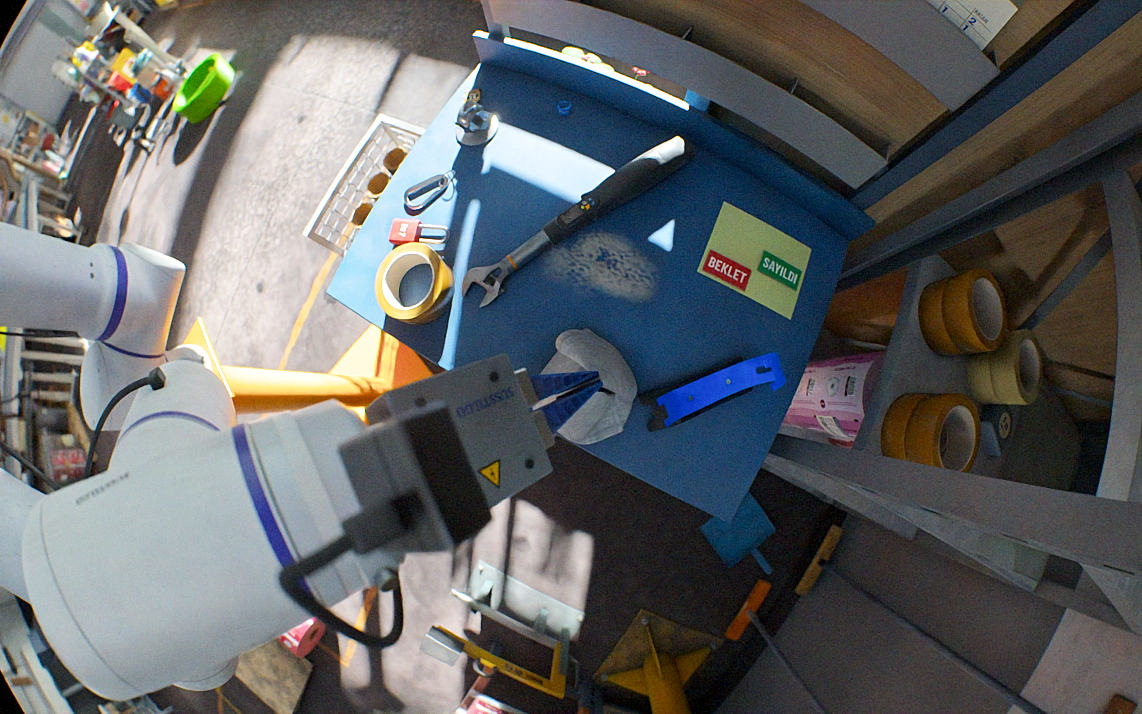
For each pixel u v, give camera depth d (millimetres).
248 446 121
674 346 539
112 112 1547
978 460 416
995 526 165
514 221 552
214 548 90
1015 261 370
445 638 979
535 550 1484
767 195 557
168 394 149
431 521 101
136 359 380
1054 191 190
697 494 524
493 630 1454
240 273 1575
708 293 545
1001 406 387
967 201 312
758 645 1363
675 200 555
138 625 54
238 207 1605
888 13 181
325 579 124
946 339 386
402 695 1414
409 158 562
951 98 207
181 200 1622
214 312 1560
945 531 408
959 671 494
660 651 1429
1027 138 215
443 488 107
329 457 141
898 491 289
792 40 296
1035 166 194
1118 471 86
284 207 1599
